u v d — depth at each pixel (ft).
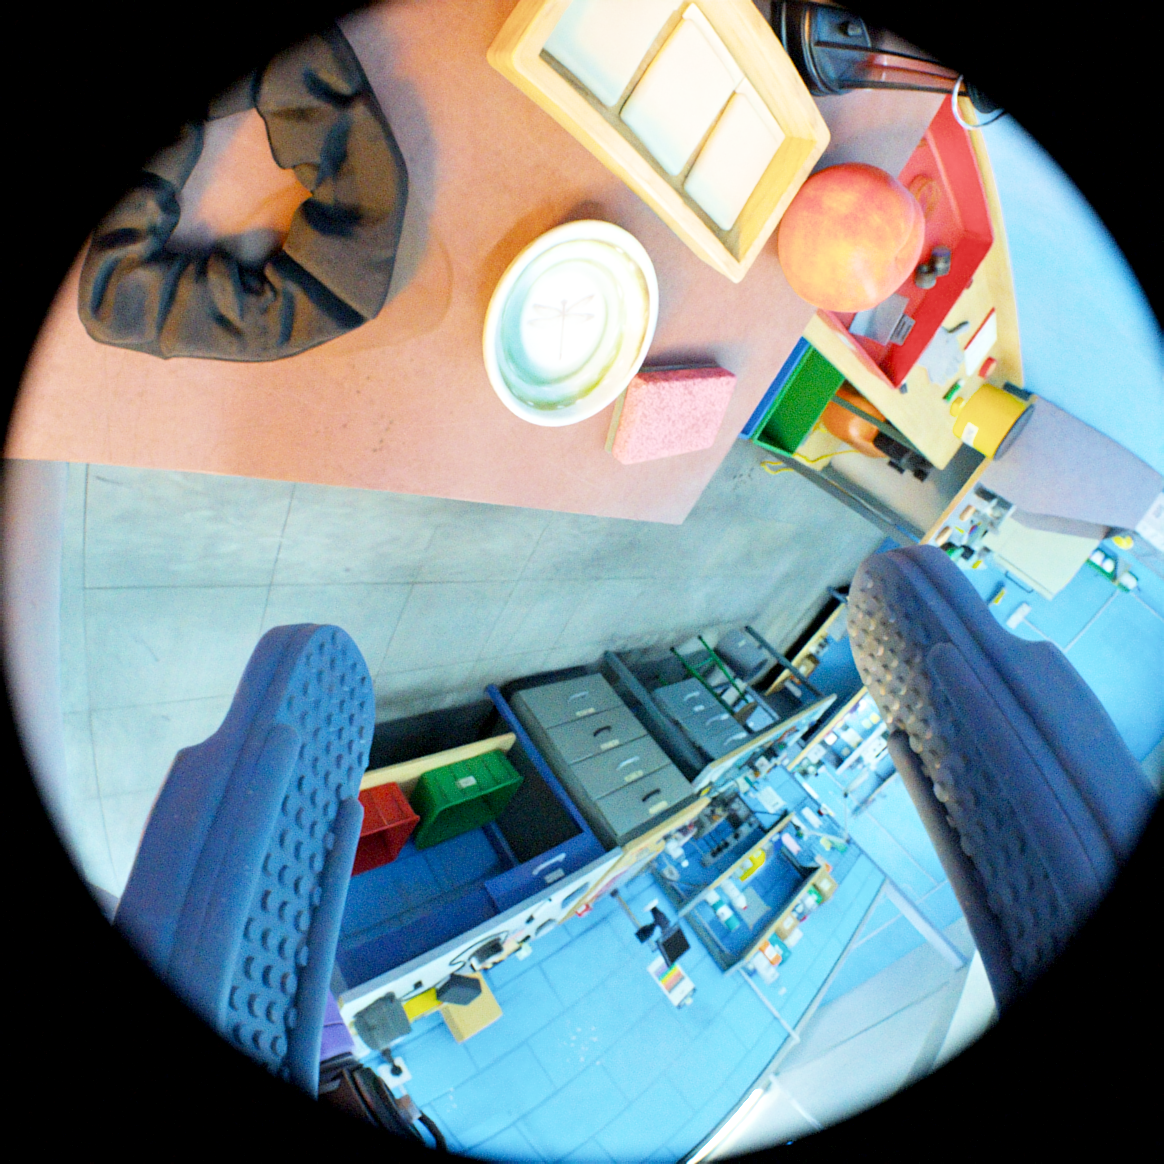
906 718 0.265
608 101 0.615
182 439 0.612
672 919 7.595
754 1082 5.858
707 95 0.677
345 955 3.791
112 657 3.615
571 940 6.635
